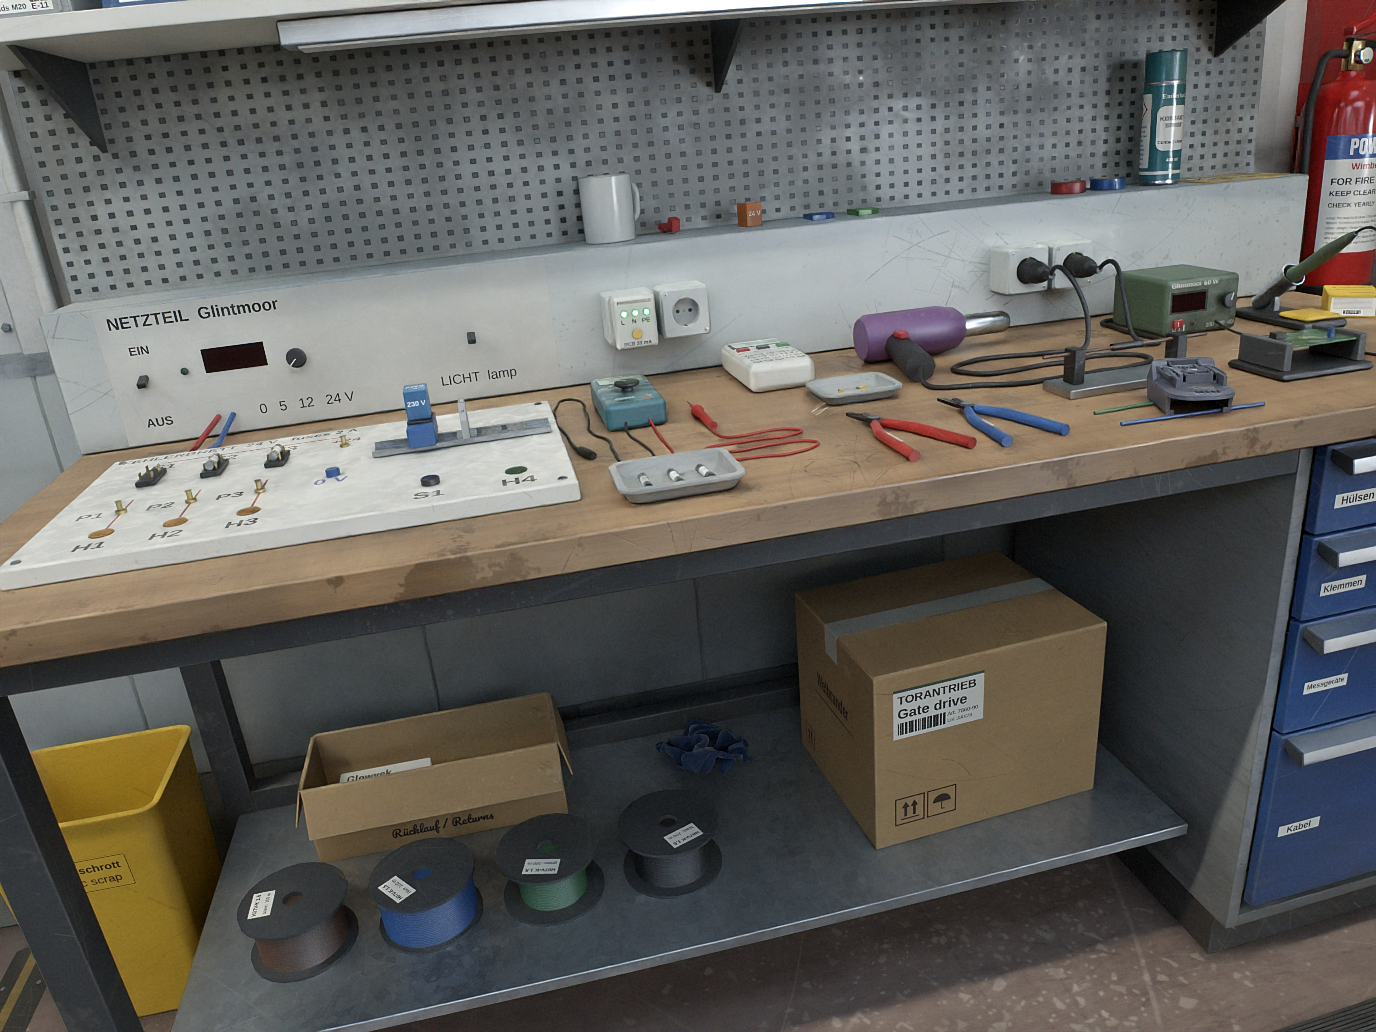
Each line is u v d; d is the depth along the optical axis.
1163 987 1.428
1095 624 1.425
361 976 1.307
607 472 1.078
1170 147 1.592
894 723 1.382
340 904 1.333
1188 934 1.515
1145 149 1.614
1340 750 1.271
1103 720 1.662
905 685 1.365
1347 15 1.718
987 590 1.557
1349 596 1.224
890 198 1.619
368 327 1.382
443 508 0.970
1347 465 1.120
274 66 1.364
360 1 1.133
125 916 1.460
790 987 1.498
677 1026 1.448
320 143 1.410
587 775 1.693
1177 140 1.591
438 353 1.415
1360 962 1.428
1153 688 1.510
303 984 1.301
